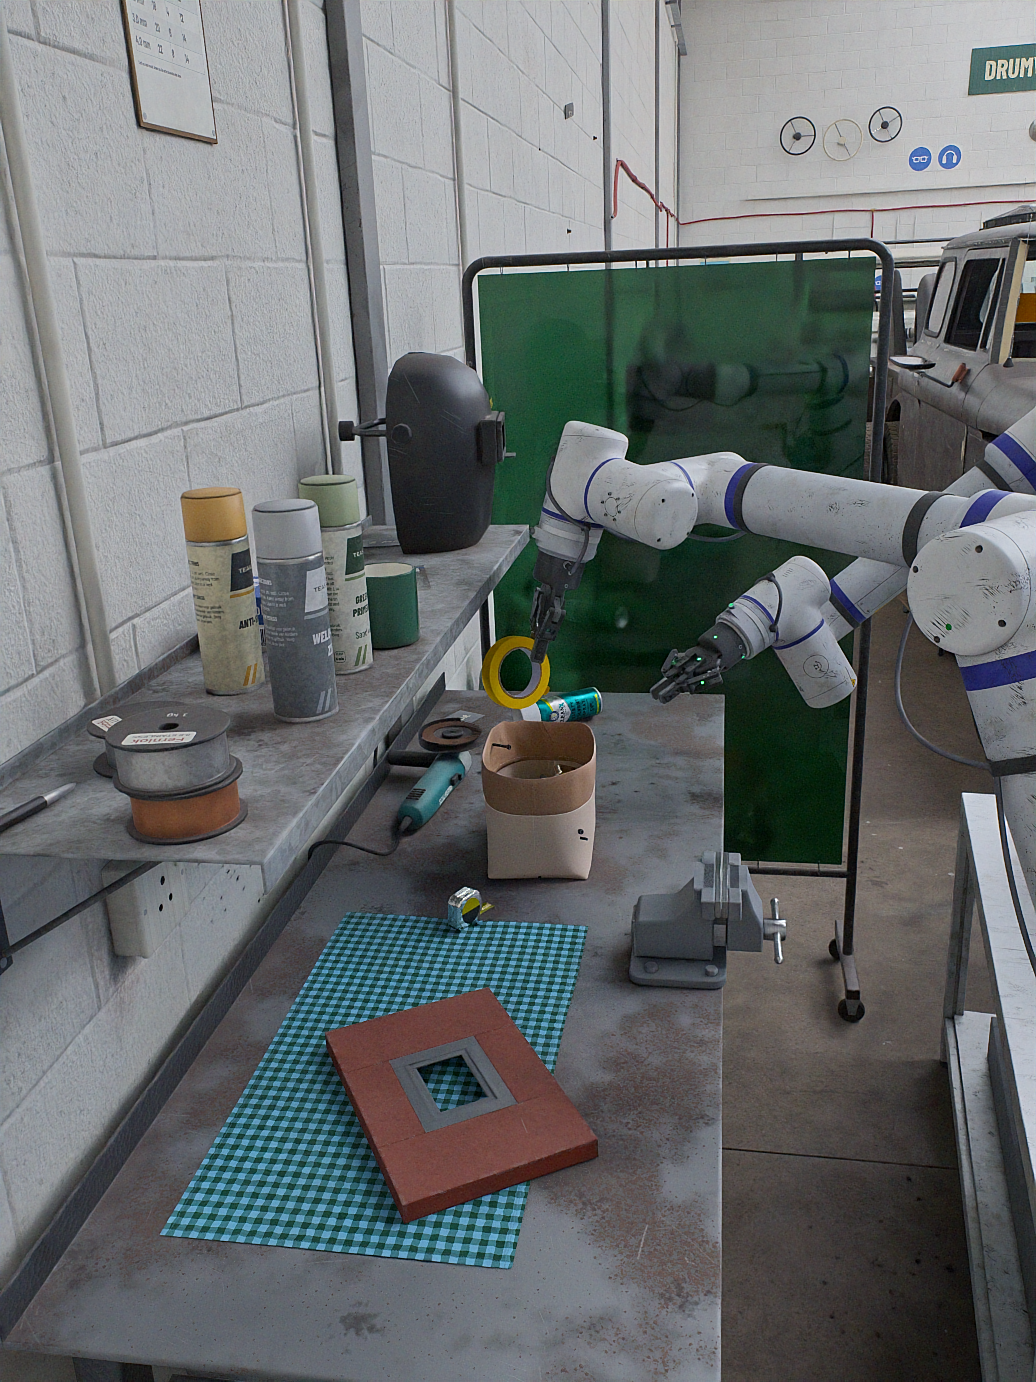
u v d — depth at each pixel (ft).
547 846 5.985
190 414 5.001
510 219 12.253
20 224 3.740
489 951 5.481
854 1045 9.238
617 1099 4.472
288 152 6.080
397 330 8.105
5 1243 3.816
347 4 6.607
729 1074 8.962
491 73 11.152
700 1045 4.763
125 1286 3.739
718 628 6.614
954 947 8.578
